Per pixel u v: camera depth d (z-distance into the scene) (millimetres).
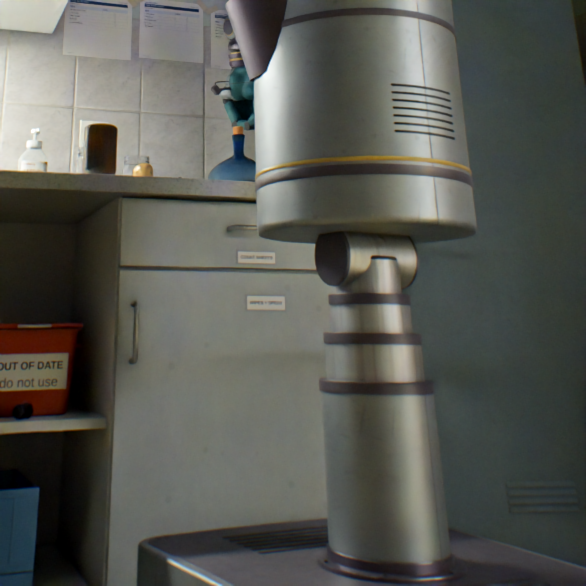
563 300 2254
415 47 1367
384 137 1304
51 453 2249
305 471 1870
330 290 2012
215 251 1959
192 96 2694
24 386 1892
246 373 1895
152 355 1848
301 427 1895
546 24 2530
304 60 1379
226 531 1468
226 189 1972
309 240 1511
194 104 2687
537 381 2161
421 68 1359
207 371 1872
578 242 2324
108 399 1836
